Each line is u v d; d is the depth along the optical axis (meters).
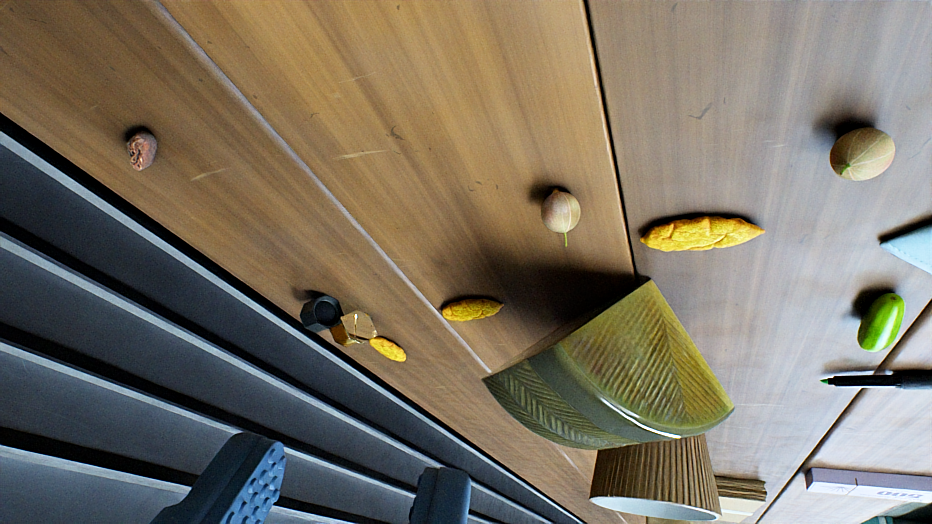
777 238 0.261
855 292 0.292
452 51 0.194
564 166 0.239
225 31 0.203
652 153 0.224
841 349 0.354
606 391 0.262
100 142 0.281
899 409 0.431
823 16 0.161
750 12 0.164
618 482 0.392
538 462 0.910
